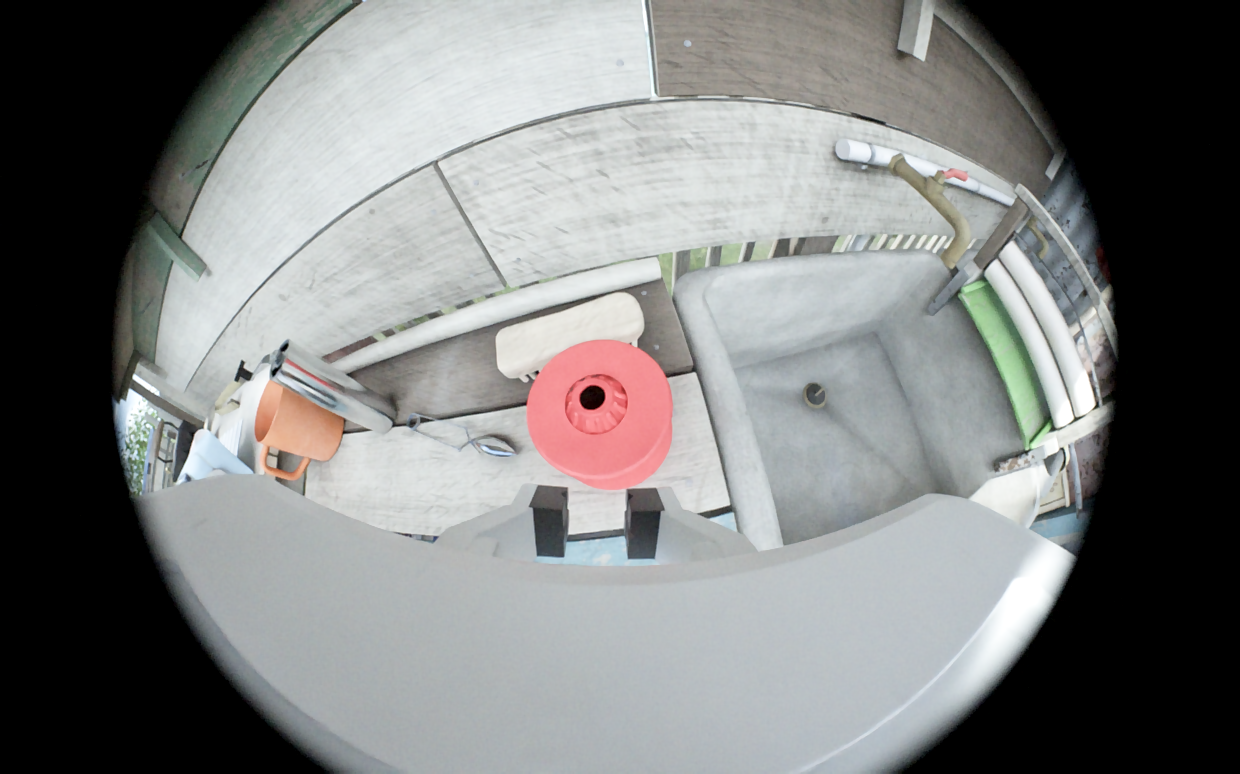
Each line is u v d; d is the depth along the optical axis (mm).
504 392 320
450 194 237
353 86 105
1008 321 199
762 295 386
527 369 286
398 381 351
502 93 163
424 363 358
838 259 348
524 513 67
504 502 262
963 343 298
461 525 55
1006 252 162
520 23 113
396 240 259
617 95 183
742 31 125
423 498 270
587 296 352
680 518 67
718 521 229
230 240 135
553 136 209
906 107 144
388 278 301
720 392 286
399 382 350
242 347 282
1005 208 210
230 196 98
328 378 221
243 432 264
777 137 220
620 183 265
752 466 247
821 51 124
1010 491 156
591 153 231
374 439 313
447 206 245
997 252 194
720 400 282
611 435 200
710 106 194
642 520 72
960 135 137
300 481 317
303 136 113
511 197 257
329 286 274
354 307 322
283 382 168
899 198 272
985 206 231
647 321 338
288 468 298
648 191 277
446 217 256
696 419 277
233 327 236
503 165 224
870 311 476
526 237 305
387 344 348
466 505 263
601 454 194
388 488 279
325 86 89
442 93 147
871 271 356
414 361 363
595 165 243
